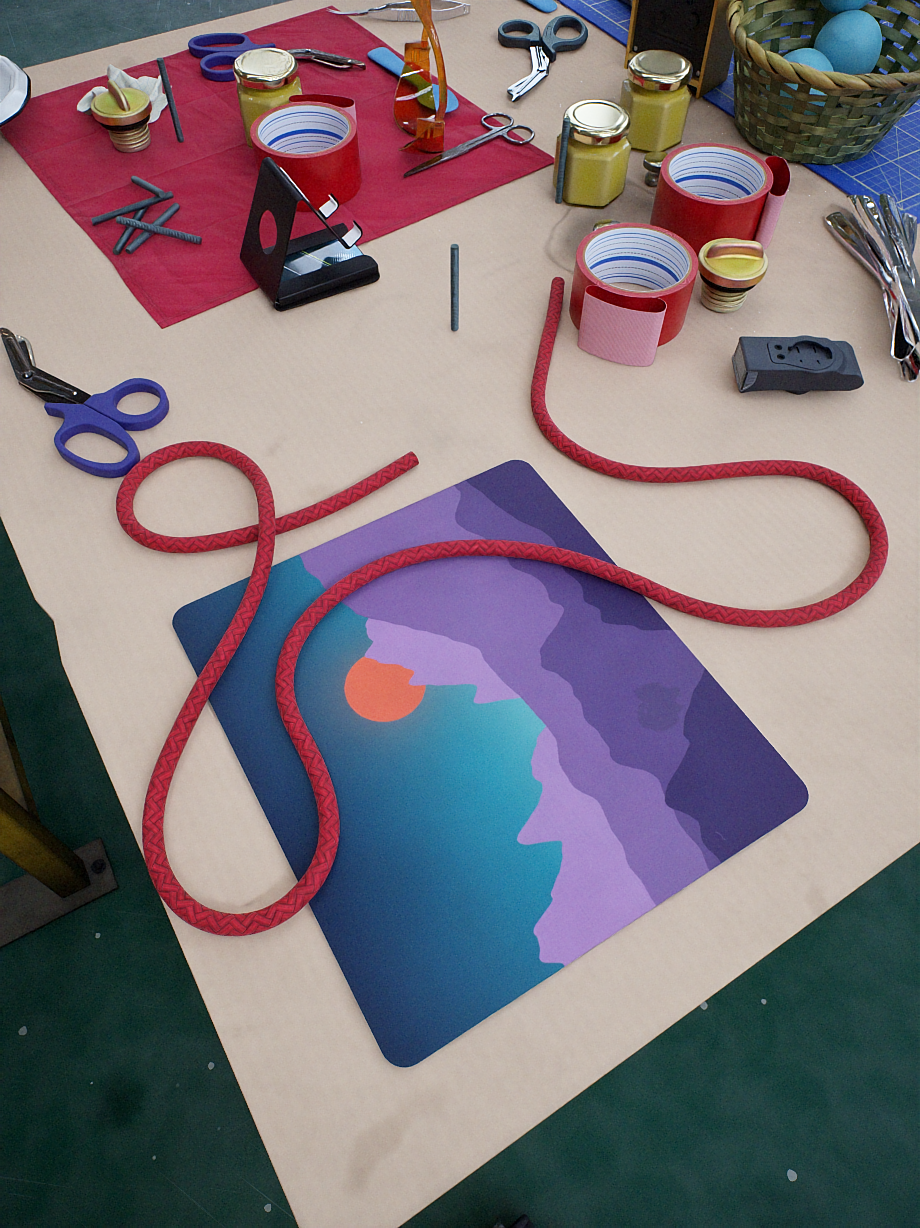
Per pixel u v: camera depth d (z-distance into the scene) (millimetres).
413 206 765
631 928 429
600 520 572
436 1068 395
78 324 677
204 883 440
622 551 558
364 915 429
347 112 758
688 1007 409
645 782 468
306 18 963
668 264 678
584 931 425
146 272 712
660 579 546
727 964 420
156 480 589
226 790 467
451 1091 390
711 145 734
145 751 480
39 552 555
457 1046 400
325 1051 398
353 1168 373
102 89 816
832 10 798
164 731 486
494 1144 379
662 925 430
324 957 421
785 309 692
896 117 764
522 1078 393
